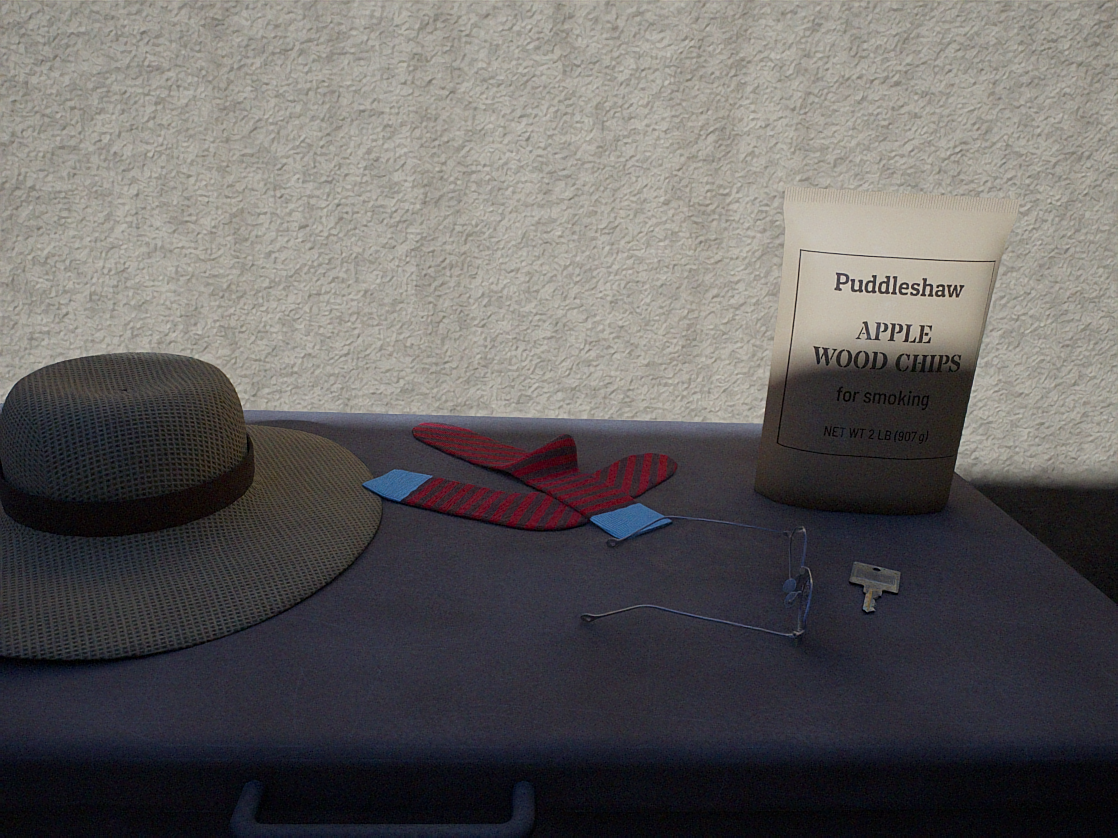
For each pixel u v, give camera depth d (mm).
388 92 899
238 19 867
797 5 891
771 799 454
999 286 1006
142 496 575
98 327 966
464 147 921
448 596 574
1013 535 703
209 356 984
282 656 502
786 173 949
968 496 776
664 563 631
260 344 982
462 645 521
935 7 898
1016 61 921
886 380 687
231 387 655
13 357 972
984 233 671
